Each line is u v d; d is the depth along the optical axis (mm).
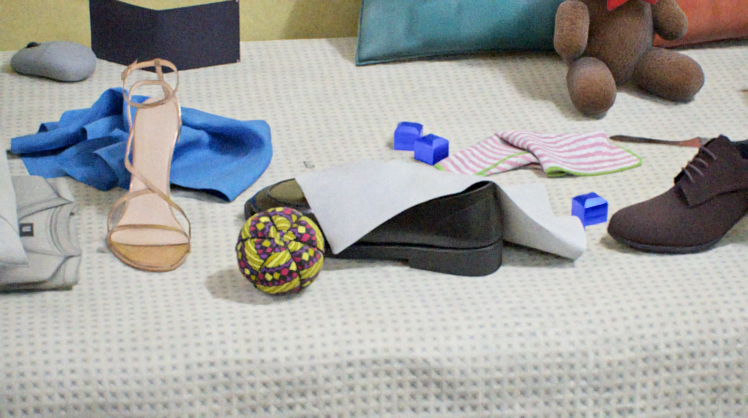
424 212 2144
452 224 2134
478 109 2560
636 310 2093
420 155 2411
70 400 1995
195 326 2046
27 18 2817
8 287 2104
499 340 2055
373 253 2173
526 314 2082
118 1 2644
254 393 2018
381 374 2036
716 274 2162
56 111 2538
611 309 2094
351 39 2777
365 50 2676
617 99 2594
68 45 2629
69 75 2607
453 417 2053
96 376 1998
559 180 2372
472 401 2053
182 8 2628
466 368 2045
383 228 2161
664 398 2081
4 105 2553
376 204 2149
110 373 2000
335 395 2032
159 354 2014
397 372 2038
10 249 2047
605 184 2363
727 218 2202
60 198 2280
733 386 2091
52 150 2428
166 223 2229
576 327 2072
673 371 2078
